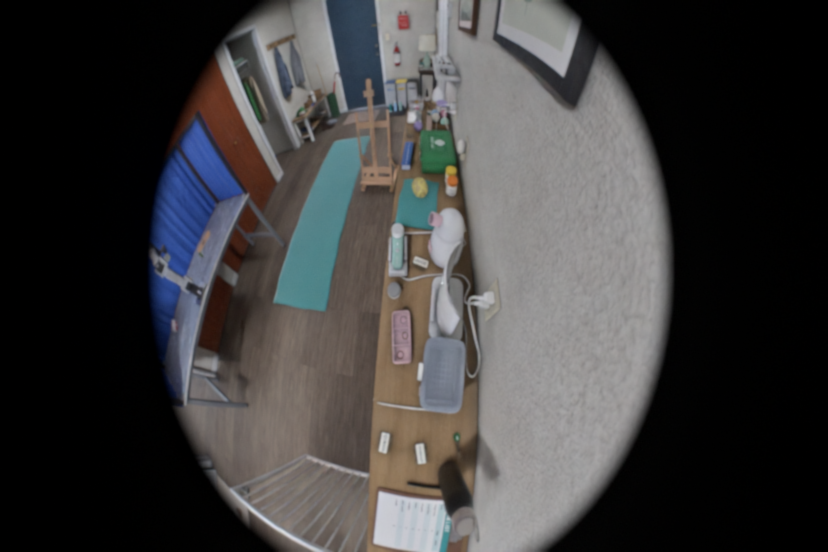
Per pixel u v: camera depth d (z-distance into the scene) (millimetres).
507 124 334
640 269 73
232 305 1505
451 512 231
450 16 733
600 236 126
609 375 96
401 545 293
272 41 1303
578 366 146
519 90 254
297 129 2498
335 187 2094
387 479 406
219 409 1002
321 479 902
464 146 716
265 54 1298
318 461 915
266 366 1256
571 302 174
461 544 282
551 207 217
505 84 306
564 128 161
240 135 1398
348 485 901
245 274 1667
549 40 117
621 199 91
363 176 1948
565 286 188
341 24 1766
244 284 1612
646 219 63
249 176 1712
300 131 2656
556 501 103
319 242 1760
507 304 374
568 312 179
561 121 163
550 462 146
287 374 1241
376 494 381
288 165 2502
